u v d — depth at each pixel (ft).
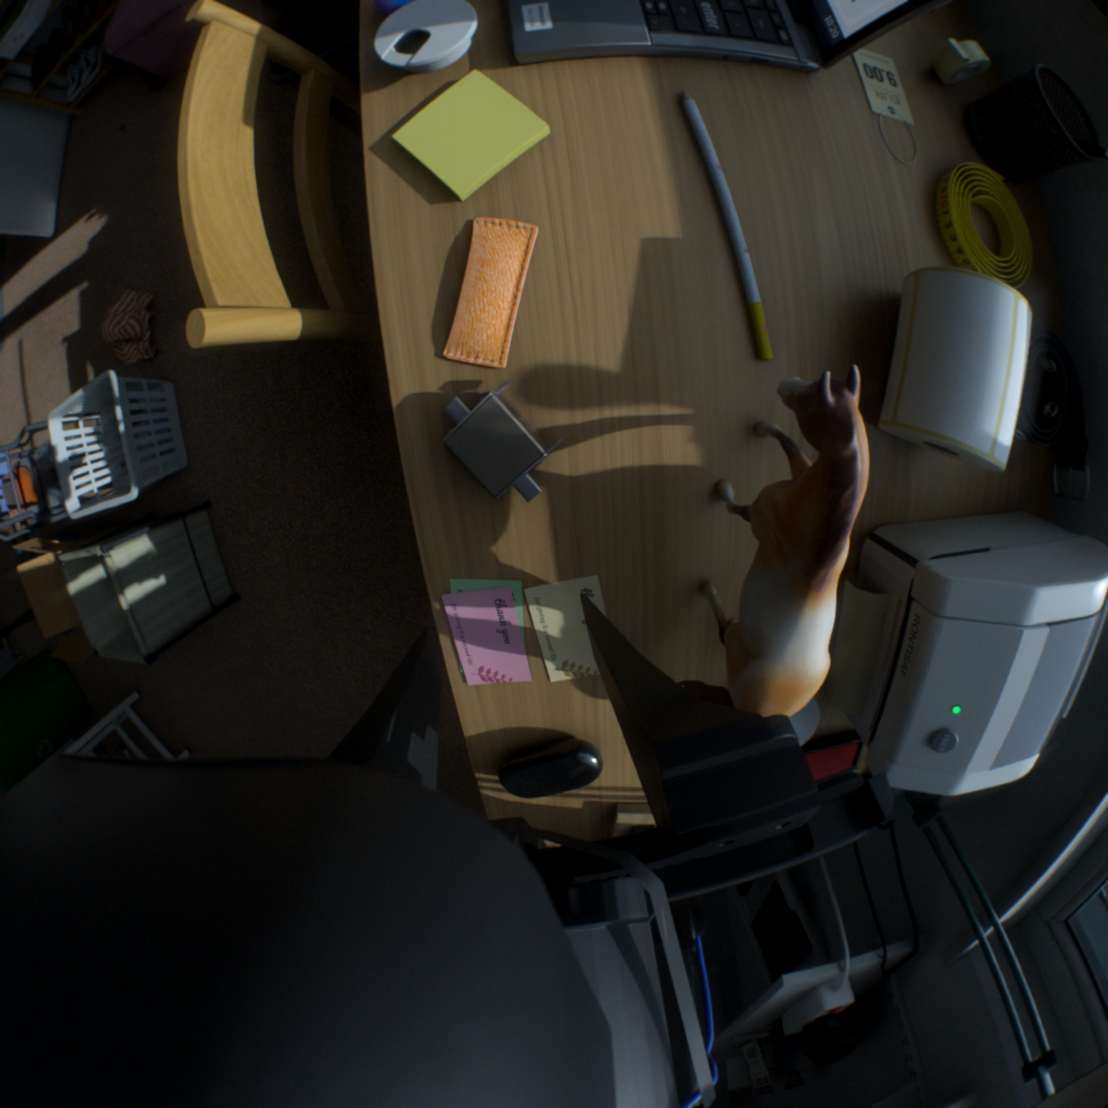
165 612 3.265
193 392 3.446
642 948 0.204
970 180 0.472
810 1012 1.140
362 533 3.762
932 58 0.316
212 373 3.357
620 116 0.632
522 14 0.497
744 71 0.530
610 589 1.030
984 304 0.436
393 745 0.375
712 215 0.697
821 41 0.401
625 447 0.907
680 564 0.985
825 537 0.479
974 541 0.675
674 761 0.239
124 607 2.770
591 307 0.809
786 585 0.579
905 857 1.490
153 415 3.179
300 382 3.318
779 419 0.836
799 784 0.219
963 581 0.564
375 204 0.760
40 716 4.844
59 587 3.669
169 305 3.122
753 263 0.723
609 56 0.566
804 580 0.547
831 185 0.614
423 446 0.959
